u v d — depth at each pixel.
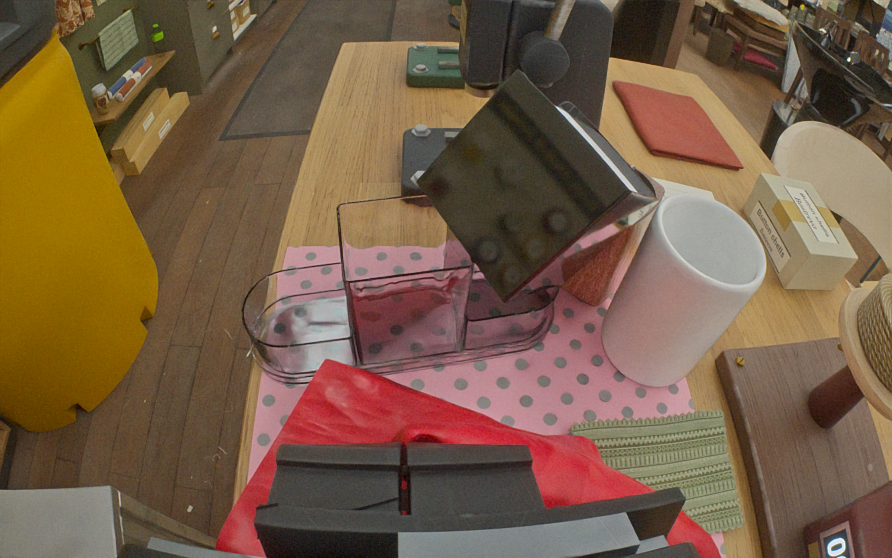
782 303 0.407
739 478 0.292
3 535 0.229
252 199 1.789
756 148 0.608
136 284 1.291
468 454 0.091
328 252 0.416
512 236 0.258
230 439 1.171
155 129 2.004
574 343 0.367
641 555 0.062
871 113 0.906
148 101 2.043
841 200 1.072
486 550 0.066
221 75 2.544
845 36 1.981
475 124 0.263
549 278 0.286
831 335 0.381
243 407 1.237
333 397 0.296
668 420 0.315
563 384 0.344
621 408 0.331
